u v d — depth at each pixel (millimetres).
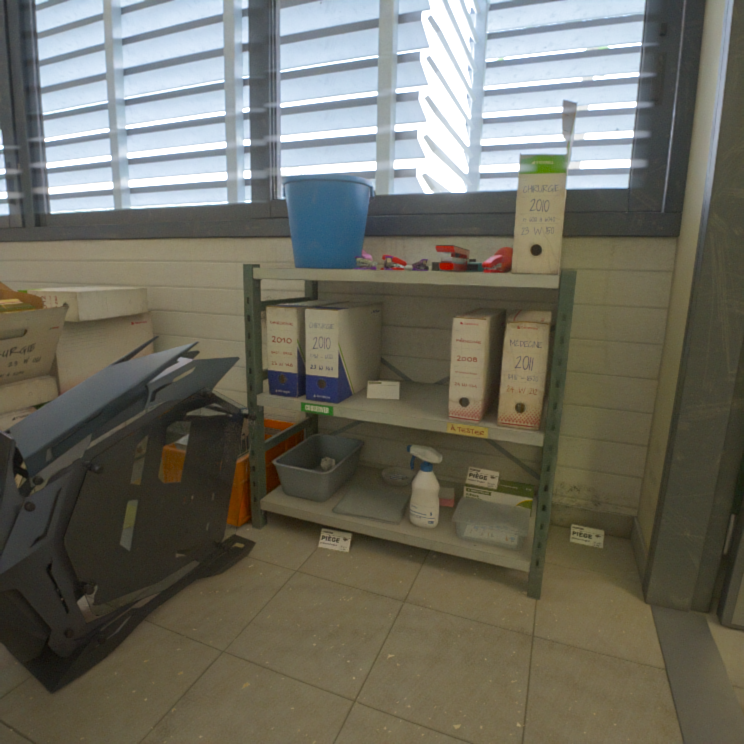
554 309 1390
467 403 1152
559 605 1131
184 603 1110
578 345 1384
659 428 1250
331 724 816
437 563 1294
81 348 1640
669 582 1104
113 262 2005
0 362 1341
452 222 1436
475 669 941
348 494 1442
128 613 964
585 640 1019
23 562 771
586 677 921
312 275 1217
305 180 1212
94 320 1677
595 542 1382
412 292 1541
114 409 921
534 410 1087
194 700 854
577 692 887
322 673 925
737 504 1298
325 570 1253
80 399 896
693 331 995
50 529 808
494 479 1404
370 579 1220
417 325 1555
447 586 1198
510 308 1437
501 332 1334
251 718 823
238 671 923
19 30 1980
